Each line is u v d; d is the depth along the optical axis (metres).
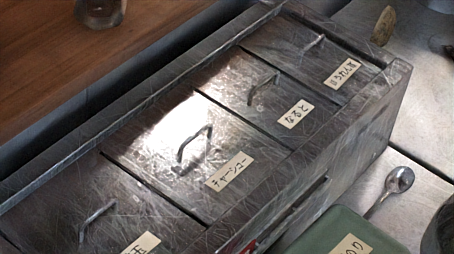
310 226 1.093
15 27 1.040
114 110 1.083
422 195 1.278
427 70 1.487
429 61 1.505
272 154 1.074
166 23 1.090
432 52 1.524
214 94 1.137
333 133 1.104
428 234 1.172
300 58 1.188
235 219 0.986
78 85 1.001
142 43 1.069
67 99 0.998
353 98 1.156
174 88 1.136
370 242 1.090
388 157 1.325
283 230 1.058
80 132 1.050
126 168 1.029
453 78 1.481
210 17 1.220
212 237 0.963
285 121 1.118
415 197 1.273
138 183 1.014
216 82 1.154
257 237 1.022
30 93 0.963
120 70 1.100
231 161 1.057
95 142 1.053
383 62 1.219
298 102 1.146
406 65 1.220
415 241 1.213
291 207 1.070
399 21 1.576
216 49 1.191
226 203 1.010
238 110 1.122
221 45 1.198
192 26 1.192
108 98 1.111
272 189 1.024
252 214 0.994
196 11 1.136
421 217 1.247
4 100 0.950
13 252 0.922
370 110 1.150
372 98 1.160
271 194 1.019
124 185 1.009
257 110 1.126
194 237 0.969
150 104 1.117
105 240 0.950
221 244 0.958
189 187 1.020
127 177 1.019
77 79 0.994
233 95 1.140
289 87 1.165
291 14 1.279
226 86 1.151
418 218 1.245
